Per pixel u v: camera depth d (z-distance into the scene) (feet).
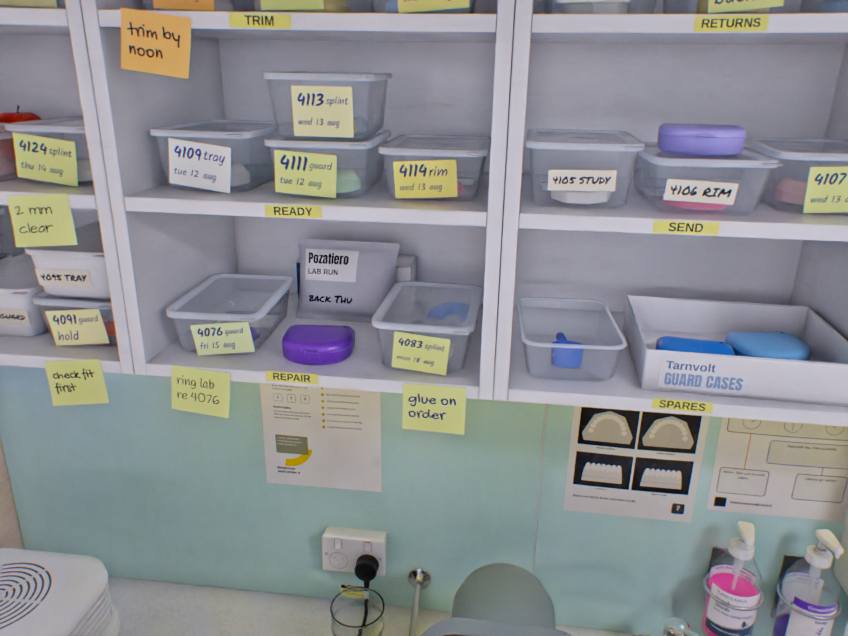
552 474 3.799
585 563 3.964
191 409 2.777
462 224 2.391
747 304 3.061
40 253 2.750
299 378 2.678
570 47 3.055
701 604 3.951
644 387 2.584
